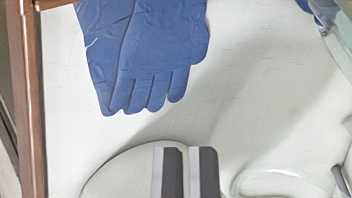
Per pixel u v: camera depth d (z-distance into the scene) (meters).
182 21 0.956
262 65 1.096
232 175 1.263
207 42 1.003
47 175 1.061
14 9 0.841
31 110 0.926
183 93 1.057
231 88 1.102
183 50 0.993
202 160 0.265
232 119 1.155
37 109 0.929
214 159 0.267
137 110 1.039
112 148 1.081
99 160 1.087
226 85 1.092
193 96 1.078
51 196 1.097
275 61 1.102
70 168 1.072
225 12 0.988
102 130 1.045
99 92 0.988
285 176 1.338
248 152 1.236
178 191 0.250
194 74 1.046
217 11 0.980
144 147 1.096
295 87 1.167
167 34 0.960
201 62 1.035
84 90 0.976
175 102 1.063
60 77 0.942
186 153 1.118
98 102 1.003
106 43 0.935
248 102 1.143
